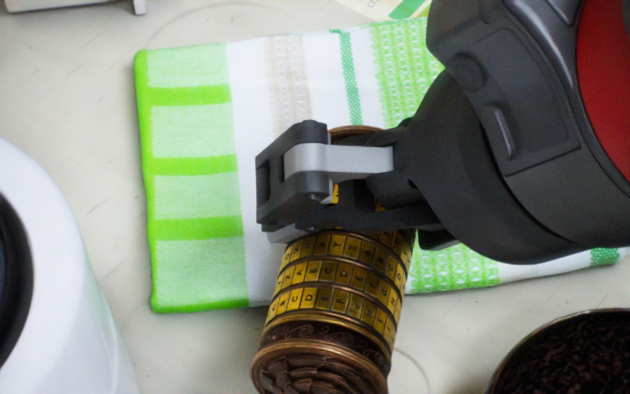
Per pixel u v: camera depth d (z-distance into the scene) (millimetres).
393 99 798
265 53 811
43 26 855
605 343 654
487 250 506
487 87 453
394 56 813
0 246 594
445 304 736
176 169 771
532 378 653
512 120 449
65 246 597
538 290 741
